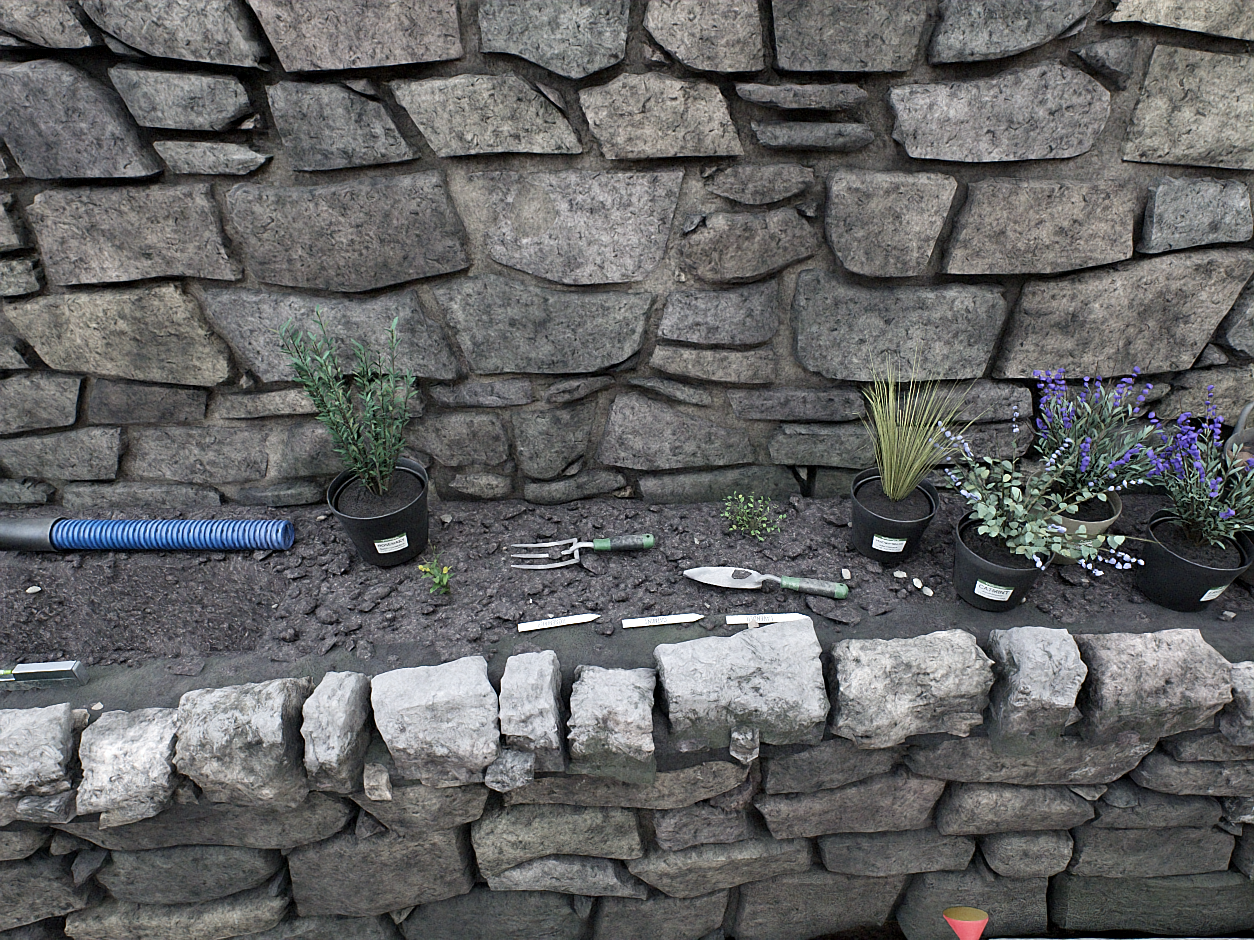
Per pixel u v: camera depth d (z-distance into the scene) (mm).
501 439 1624
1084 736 1274
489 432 1614
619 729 1209
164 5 1177
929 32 1232
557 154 1322
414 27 1206
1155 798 1381
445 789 1242
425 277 1434
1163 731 1272
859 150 1332
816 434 1600
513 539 1617
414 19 1200
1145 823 1390
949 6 1191
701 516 1666
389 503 1501
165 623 1637
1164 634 1264
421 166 1343
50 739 1159
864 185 1328
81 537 1559
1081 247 1389
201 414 1602
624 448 1630
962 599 1475
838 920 1586
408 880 1368
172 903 1378
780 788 1348
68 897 1306
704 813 1362
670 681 1212
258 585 1593
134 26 1191
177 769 1185
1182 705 1225
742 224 1357
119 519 1690
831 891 1536
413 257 1402
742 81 1273
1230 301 1453
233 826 1252
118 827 1231
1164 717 1253
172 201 1349
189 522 1574
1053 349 1503
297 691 1217
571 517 1666
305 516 1696
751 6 1177
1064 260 1399
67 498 1711
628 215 1373
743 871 1463
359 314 1452
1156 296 1440
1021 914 1571
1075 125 1292
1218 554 1380
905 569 1542
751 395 1573
